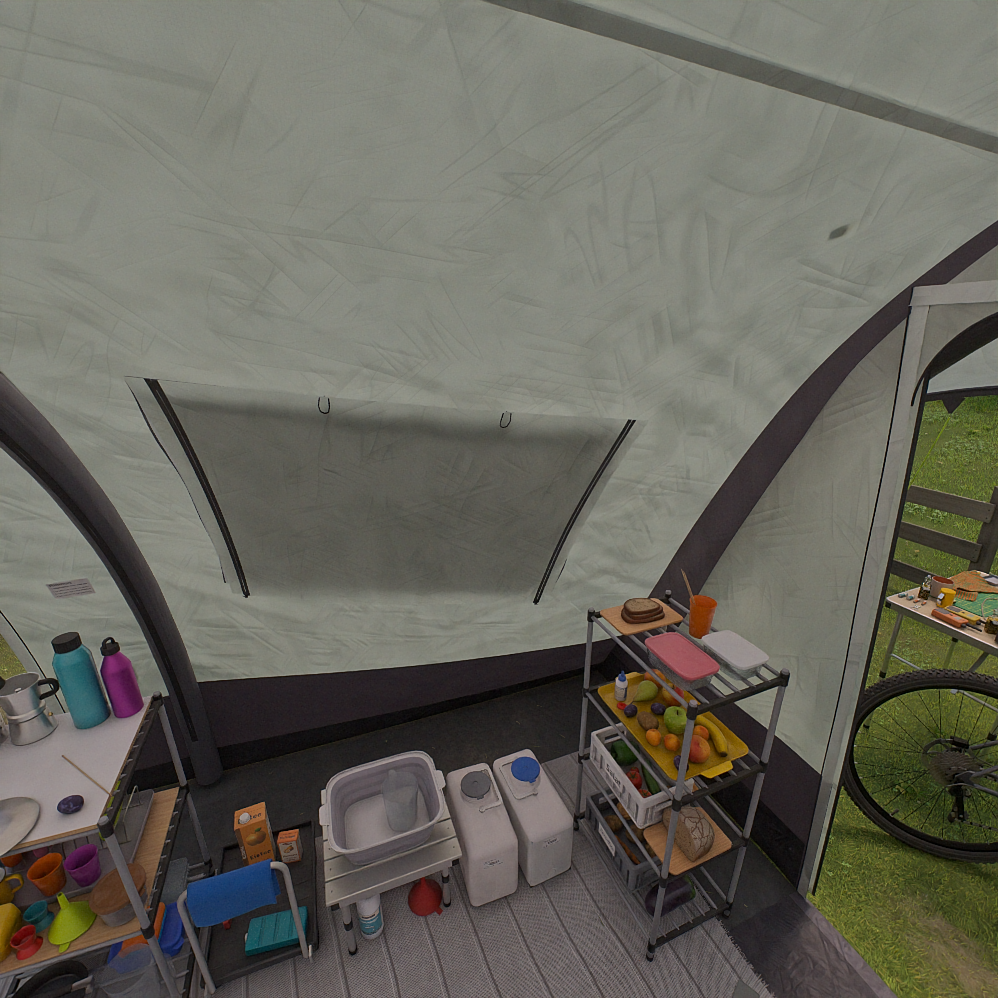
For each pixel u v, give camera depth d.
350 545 1.471
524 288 0.800
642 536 1.695
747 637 1.576
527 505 1.369
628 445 1.241
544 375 1.029
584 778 2.028
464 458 1.177
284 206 0.608
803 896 1.558
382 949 1.430
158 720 1.874
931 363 0.928
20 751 1.177
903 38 0.455
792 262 0.822
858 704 1.252
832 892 1.572
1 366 0.894
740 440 1.358
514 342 0.928
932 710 2.379
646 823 1.429
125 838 1.324
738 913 1.520
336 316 0.825
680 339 0.983
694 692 1.166
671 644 1.268
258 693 1.962
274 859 1.564
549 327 0.900
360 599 1.662
